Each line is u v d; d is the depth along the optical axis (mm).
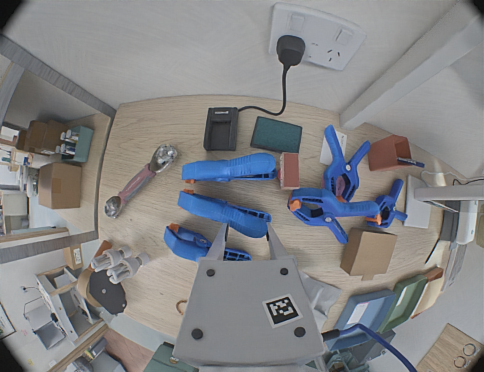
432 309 361
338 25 88
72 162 318
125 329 1108
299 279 87
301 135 287
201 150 300
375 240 236
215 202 226
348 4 65
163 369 658
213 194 294
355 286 273
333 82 211
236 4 98
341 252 281
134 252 290
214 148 288
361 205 213
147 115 310
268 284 86
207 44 167
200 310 65
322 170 293
